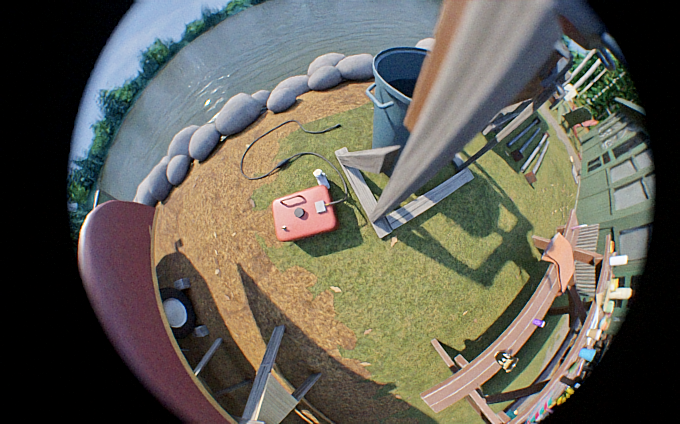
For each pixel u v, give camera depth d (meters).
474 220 0.937
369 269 0.846
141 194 0.740
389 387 0.528
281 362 0.582
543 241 0.742
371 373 0.587
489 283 0.782
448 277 0.819
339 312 0.755
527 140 1.239
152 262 0.251
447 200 0.983
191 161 1.406
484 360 0.289
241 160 1.053
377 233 0.879
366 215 0.949
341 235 0.908
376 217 0.643
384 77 0.634
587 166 1.019
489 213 0.952
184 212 0.902
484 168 1.073
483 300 0.742
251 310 0.712
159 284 0.597
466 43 0.051
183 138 1.168
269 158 1.068
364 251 0.880
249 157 1.073
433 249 0.881
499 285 0.768
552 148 1.262
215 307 0.672
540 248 0.828
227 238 0.867
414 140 0.159
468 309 0.731
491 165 1.086
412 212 0.879
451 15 0.055
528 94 0.221
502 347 0.298
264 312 0.719
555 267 0.397
